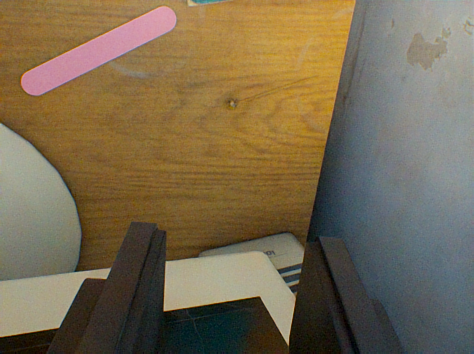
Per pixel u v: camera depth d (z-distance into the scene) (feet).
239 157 0.938
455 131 0.789
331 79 0.930
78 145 0.812
